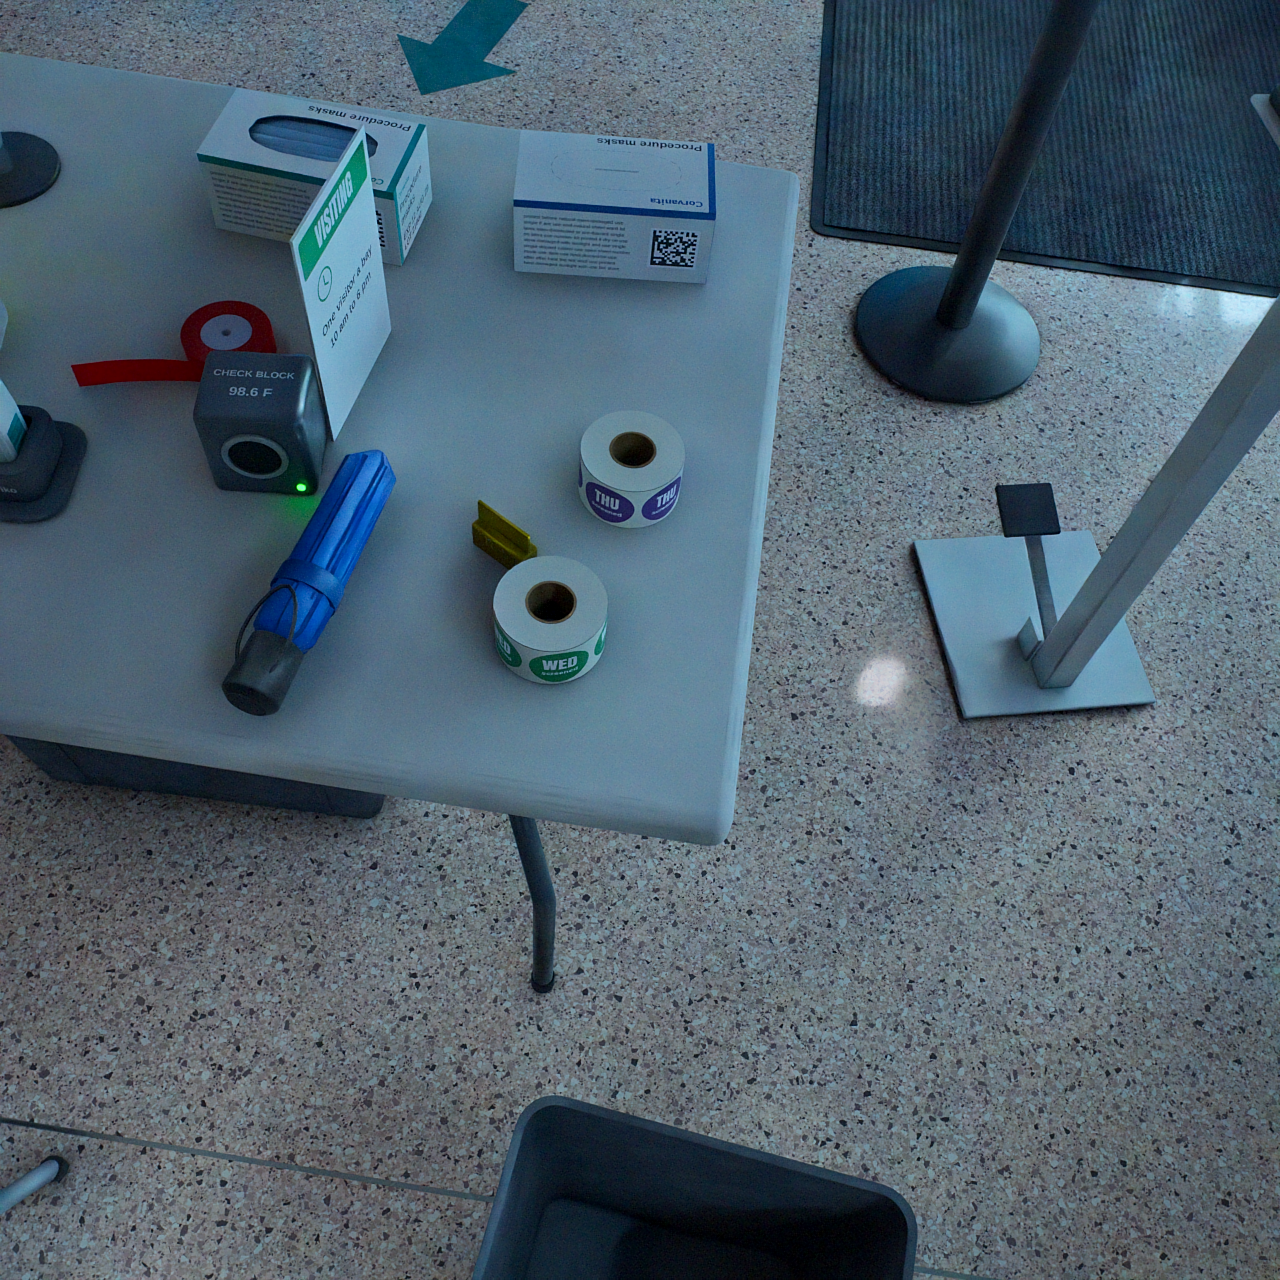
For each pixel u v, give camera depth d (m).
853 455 2.070
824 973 1.605
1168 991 1.625
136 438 1.049
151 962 1.552
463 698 0.941
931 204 2.410
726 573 1.019
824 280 2.287
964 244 2.048
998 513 2.027
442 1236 1.413
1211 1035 1.598
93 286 1.138
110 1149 1.436
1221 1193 1.498
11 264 1.145
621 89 2.543
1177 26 2.793
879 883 1.675
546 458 1.069
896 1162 1.490
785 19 2.713
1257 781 1.799
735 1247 1.425
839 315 2.242
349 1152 1.453
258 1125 1.461
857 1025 1.573
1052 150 2.526
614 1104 1.502
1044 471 2.081
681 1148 1.152
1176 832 1.747
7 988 1.523
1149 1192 1.492
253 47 2.529
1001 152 1.890
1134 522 1.540
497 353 1.129
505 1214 1.117
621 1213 1.433
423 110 2.462
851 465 2.058
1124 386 2.199
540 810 0.916
